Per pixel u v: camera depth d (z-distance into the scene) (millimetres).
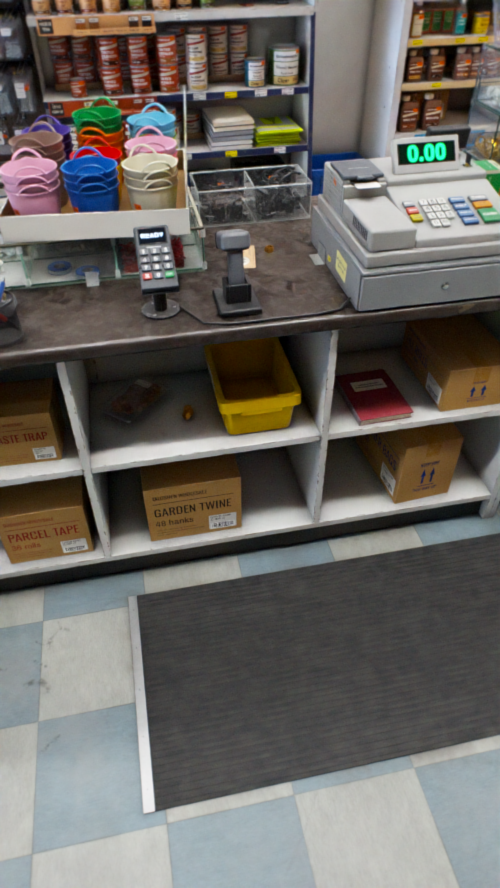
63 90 3061
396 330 1999
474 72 3163
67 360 1374
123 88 2991
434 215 1429
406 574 1937
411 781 1495
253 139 3290
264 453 2186
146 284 1340
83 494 1805
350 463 2145
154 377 1917
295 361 1881
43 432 1576
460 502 2026
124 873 1360
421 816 1439
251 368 1892
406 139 1505
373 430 1739
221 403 1611
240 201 1830
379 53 3222
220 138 3141
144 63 2913
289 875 1355
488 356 1741
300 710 1621
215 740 1567
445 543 2028
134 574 1952
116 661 1733
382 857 1379
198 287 1554
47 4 2688
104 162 1503
